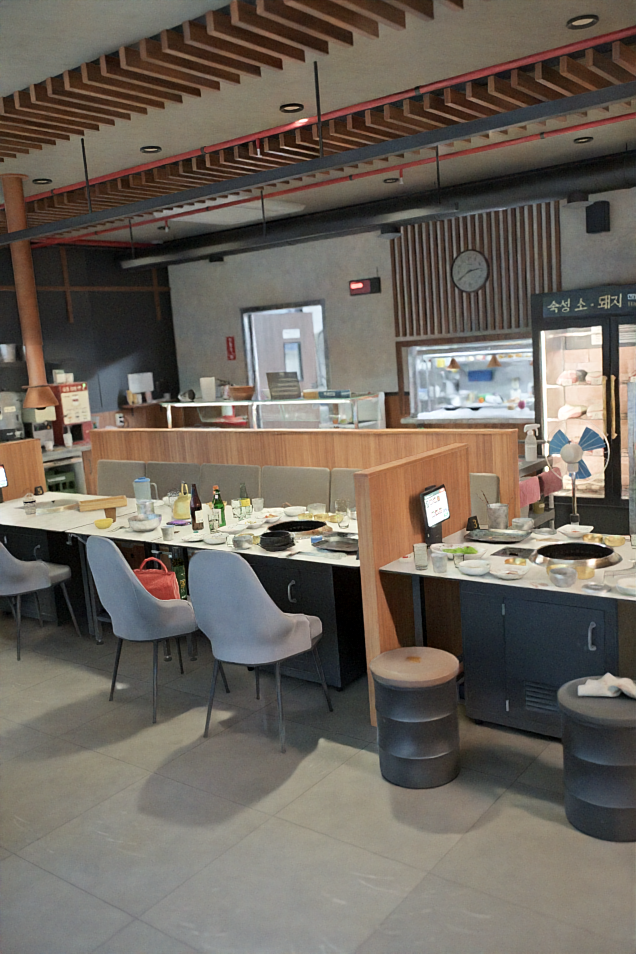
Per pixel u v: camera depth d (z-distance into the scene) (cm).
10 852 303.7
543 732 352.7
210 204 681.1
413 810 310.4
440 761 323.6
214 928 255.5
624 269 666.7
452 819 302.8
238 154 493.0
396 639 381.3
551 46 370.6
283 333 950.5
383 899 262.7
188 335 966.9
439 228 755.9
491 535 400.4
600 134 553.0
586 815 286.1
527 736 359.8
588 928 243.5
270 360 937.4
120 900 272.1
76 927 260.8
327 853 288.4
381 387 822.0
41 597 561.5
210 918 260.1
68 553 558.0
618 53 360.4
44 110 373.5
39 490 641.7
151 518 490.9
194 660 477.6
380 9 292.9
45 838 310.8
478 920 250.1
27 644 527.7
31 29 307.6
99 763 365.1
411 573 356.0
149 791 338.5
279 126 446.1
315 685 430.3
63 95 354.1
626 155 582.4
